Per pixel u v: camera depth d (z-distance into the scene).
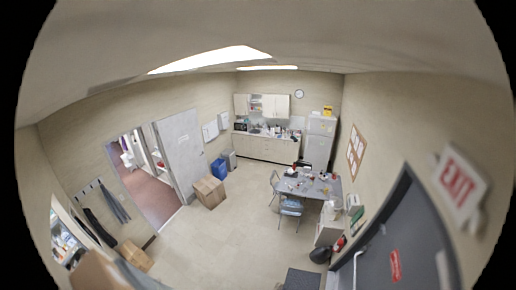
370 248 0.978
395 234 0.701
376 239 0.944
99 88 0.753
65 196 0.497
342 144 2.991
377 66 0.923
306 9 0.253
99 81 0.536
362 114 1.808
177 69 1.348
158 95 1.970
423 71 0.483
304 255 1.936
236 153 4.745
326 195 2.257
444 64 0.231
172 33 0.328
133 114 1.594
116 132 1.359
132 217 1.584
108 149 5.293
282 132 4.286
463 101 0.208
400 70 0.747
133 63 0.517
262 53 0.941
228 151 4.007
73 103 0.648
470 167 0.158
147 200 2.827
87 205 0.847
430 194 0.408
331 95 3.539
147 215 2.425
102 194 1.122
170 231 2.208
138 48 0.344
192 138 2.787
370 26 0.261
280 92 3.994
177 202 2.932
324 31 0.403
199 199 2.952
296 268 1.739
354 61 0.947
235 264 1.813
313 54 0.923
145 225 1.816
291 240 2.224
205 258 1.848
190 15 0.245
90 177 0.960
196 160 2.983
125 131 1.497
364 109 1.728
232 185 3.586
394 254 0.601
